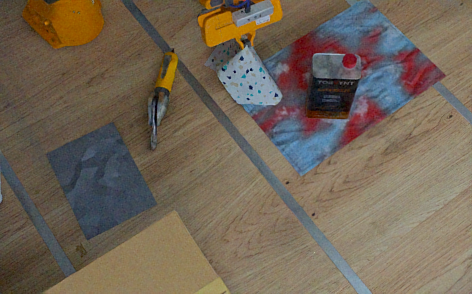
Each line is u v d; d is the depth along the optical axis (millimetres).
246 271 1455
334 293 1432
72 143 1601
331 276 1449
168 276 945
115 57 1716
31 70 1699
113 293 935
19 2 1800
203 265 952
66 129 1620
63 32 1688
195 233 1496
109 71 1697
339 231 1496
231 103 1651
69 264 1464
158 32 1752
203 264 953
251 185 1549
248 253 1474
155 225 981
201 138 1607
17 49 1729
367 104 1646
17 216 1518
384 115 1631
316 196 1536
